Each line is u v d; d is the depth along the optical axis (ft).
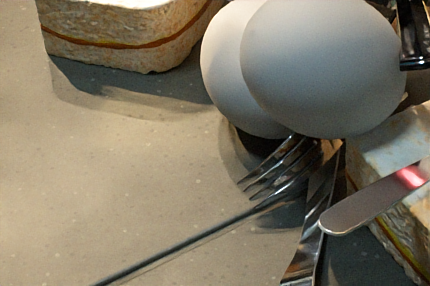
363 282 1.807
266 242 1.875
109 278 1.848
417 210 1.709
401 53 1.766
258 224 1.902
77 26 2.153
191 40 2.196
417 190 1.736
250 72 1.754
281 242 1.873
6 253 1.896
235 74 1.923
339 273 1.822
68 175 2.008
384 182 1.651
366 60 1.722
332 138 1.808
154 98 2.128
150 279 1.839
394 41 1.772
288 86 1.721
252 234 1.889
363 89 1.729
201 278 1.833
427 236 1.698
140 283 1.835
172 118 2.088
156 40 2.124
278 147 1.890
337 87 1.716
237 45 1.927
